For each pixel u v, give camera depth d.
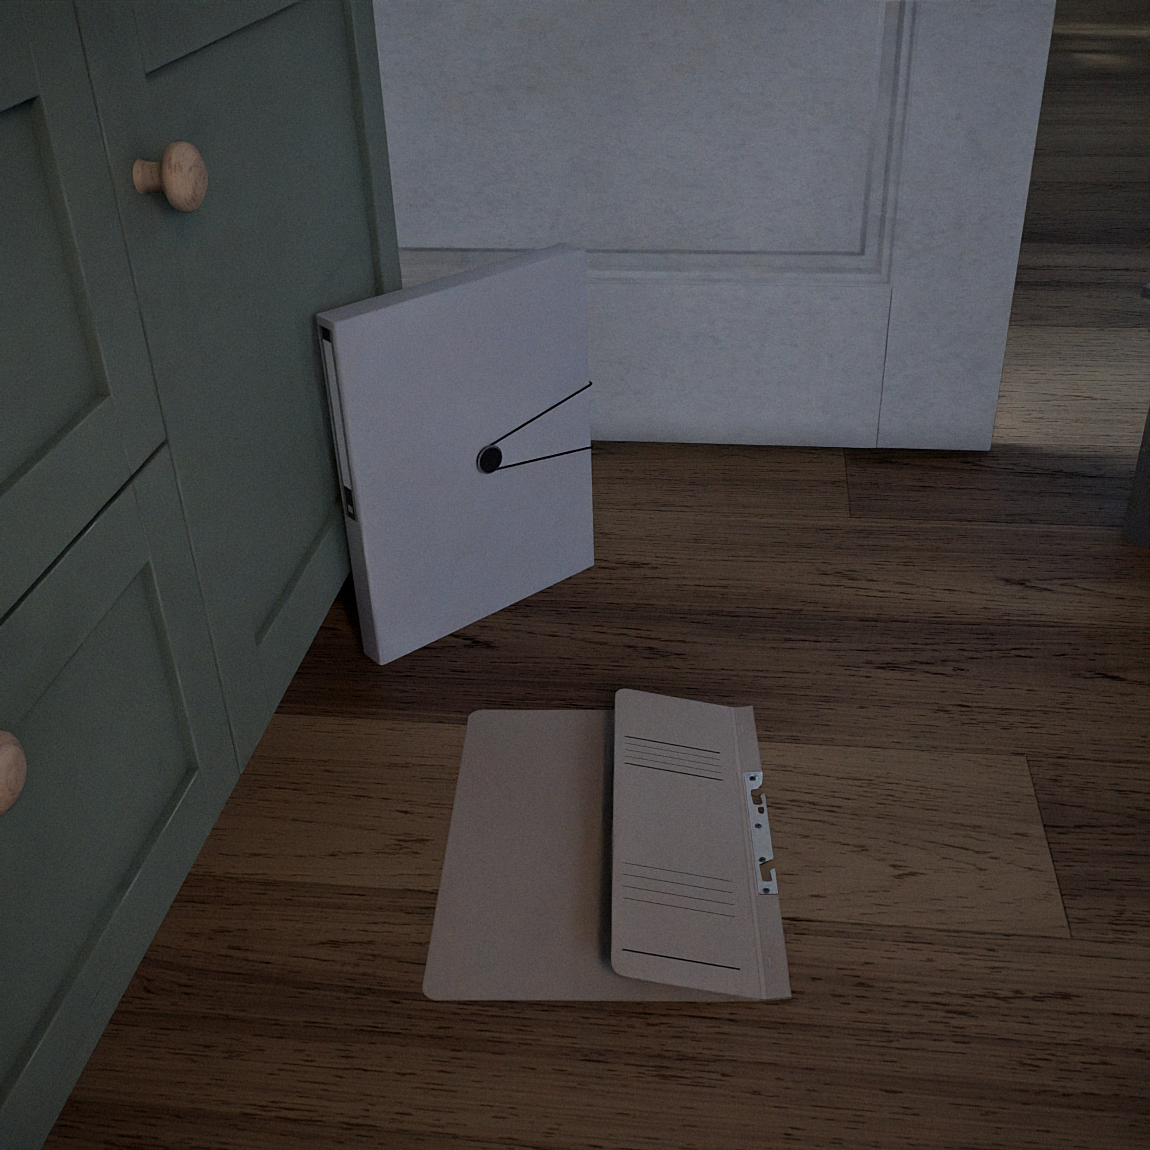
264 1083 0.782
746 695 1.099
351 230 1.122
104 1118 0.765
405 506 1.099
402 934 0.881
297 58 0.975
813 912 0.886
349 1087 0.778
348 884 0.923
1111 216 2.224
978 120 1.269
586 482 1.235
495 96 1.320
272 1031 0.815
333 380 1.019
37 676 0.635
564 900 0.902
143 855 0.765
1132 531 1.289
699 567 1.279
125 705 0.744
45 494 0.635
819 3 1.236
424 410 1.073
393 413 1.053
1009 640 1.155
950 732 1.048
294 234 0.985
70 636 0.665
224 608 0.861
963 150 1.285
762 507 1.379
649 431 1.490
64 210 0.646
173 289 0.766
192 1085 0.783
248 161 0.890
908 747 1.033
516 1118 0.757
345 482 1.069
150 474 0.746
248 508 0.916
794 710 1.079
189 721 0.814
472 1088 0.775
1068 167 2.503
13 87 0.593
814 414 1.453
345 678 1.138
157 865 0.776
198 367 0.805
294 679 1.139
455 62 1.307
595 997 0.829
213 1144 0.748
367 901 0.909
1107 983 0.827
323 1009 0.829
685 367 1.443
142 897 0.758
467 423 1.109
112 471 0.702
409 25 1.295
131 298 0.714
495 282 1.071
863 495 1.395
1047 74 3.262
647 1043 0.799
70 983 0.684
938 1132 0.740
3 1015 0.630
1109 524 1.325
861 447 1.466
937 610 1.200
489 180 1.365
